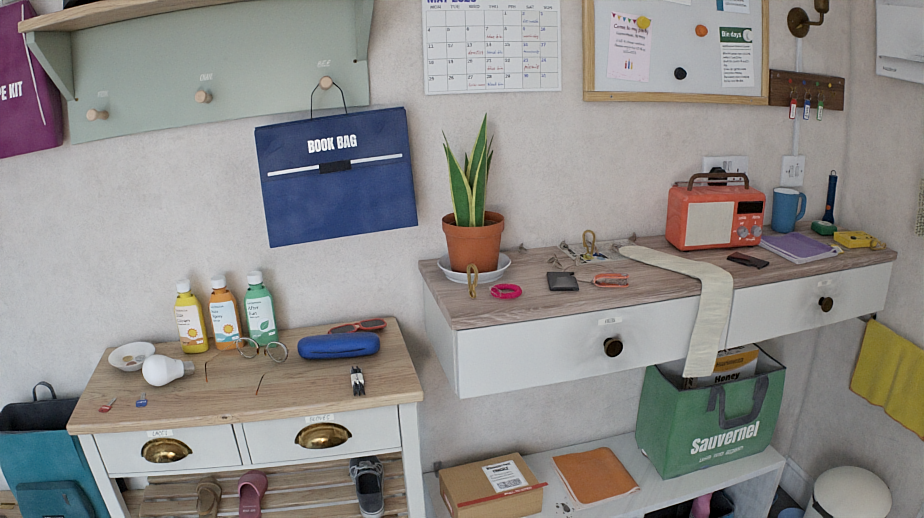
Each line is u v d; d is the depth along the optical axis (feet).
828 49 4.617
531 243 4.524
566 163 4.382
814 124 4.830
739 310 3.982
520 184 4.351
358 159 3.716
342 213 3.813
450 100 4.031
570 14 4.015
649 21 4.055
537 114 4.208
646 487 4.655
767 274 3.934
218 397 3.401
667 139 4.515
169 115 3.541
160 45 3.373
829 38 4.583
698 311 3.838
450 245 3.929
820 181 5.052
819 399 5.714
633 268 4.096
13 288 3.629
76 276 3.750
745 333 4.070
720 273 3.866
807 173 4.980
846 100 4.844
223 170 3.810
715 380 4.852
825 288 4.167
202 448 3.325
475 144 3.889
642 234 4.734
